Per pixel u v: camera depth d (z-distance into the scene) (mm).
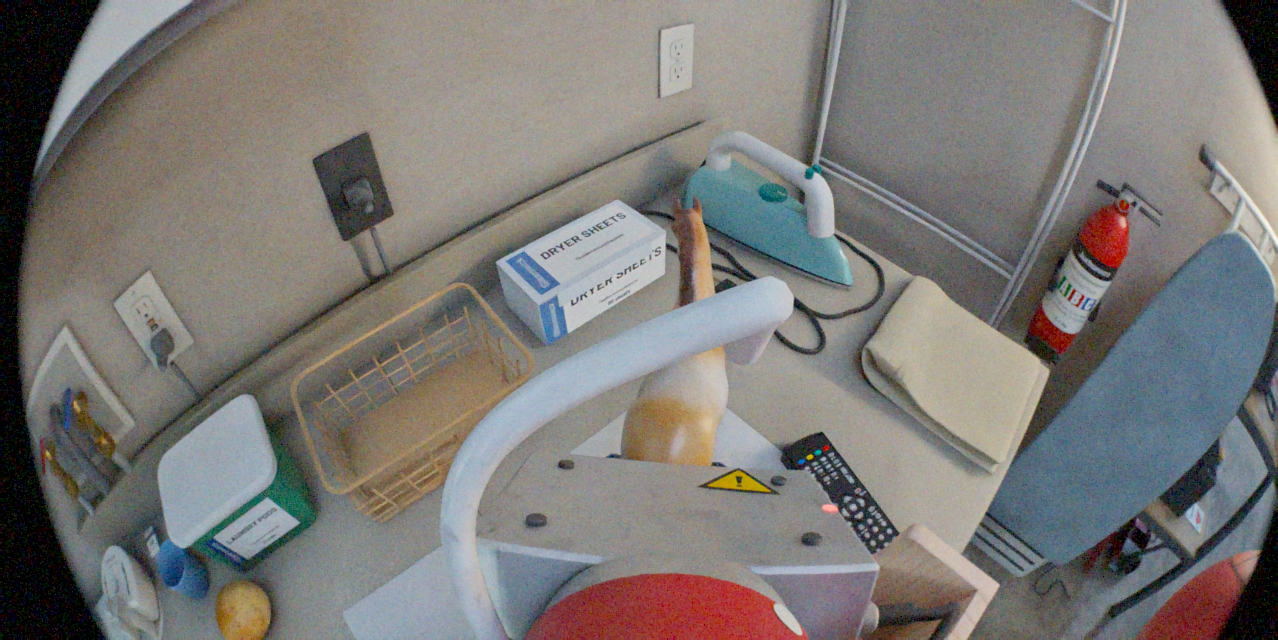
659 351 75
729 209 731
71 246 227
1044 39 633
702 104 849
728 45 805
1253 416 469
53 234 190
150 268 341
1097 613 1017
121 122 238
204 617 329
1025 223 860
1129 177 625
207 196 370
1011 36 682
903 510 475
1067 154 716
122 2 63
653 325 76
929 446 525
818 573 123
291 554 415
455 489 88
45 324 201
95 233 258
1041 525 982
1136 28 459
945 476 498
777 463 517
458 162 594
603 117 719
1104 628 967
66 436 235
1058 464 881
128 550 340
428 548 443
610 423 549
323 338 529
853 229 1224
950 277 1072
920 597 282
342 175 484
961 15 735
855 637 125
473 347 619
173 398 420
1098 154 661
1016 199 853
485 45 525
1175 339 554
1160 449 636
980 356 602
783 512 160
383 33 429
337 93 431
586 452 525
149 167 295
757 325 73
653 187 816
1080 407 786
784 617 101
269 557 406
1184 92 434
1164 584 775
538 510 147
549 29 570
